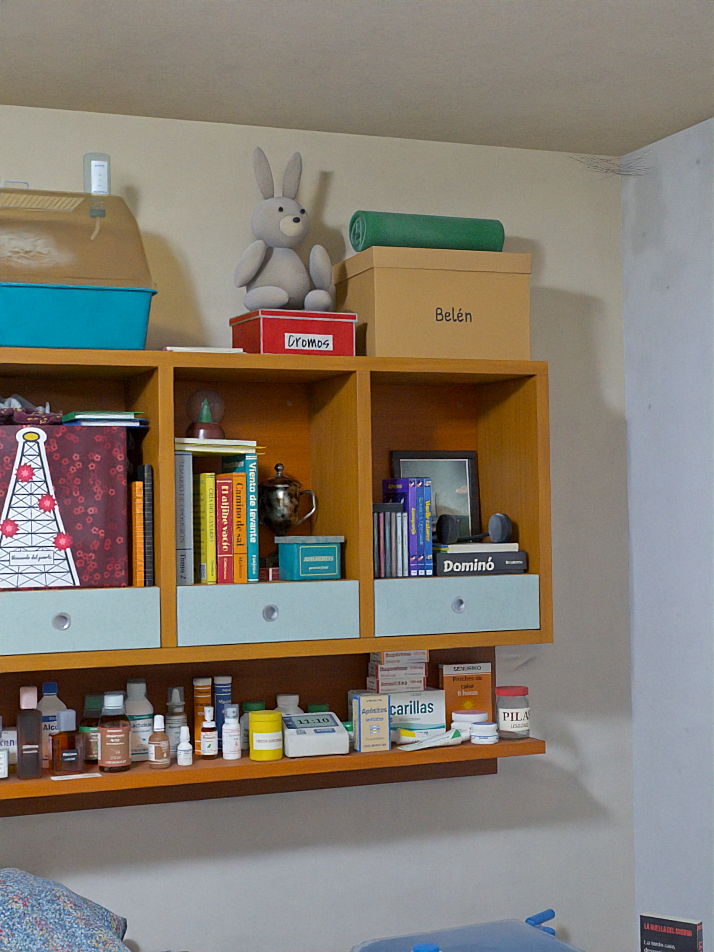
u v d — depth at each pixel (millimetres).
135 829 2845
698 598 3020
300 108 2853
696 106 2883
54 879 2786
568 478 3215
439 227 2944
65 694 2784
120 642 2575
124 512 2618
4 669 2500
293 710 2882
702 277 3001
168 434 2616
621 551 3258
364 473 2750
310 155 3018
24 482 2554
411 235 2918
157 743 2660
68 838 2798
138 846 2846
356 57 2538
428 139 3107
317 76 2645
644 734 3208
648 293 3185
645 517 3201
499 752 2879
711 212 2972
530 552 2914
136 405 2770
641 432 3214
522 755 2898
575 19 2359
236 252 2954
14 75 2611
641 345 3212
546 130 3048
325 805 2988
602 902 3214
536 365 2889
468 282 2867
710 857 2985
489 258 2880
